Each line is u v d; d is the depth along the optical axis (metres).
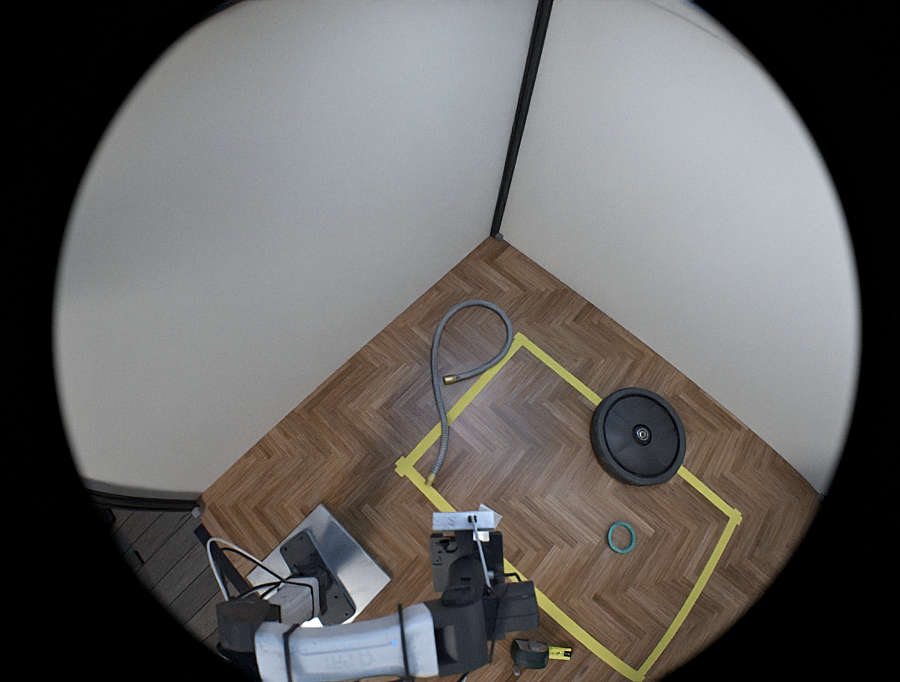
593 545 0.748
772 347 0.684
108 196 0.270
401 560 0.718
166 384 0.472
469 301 0.980
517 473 0.809
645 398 0.864
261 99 0.332
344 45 0.358
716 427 0.878
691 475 0.822
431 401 0.870
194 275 0.405
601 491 0.799
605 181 0.723
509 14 0.509
